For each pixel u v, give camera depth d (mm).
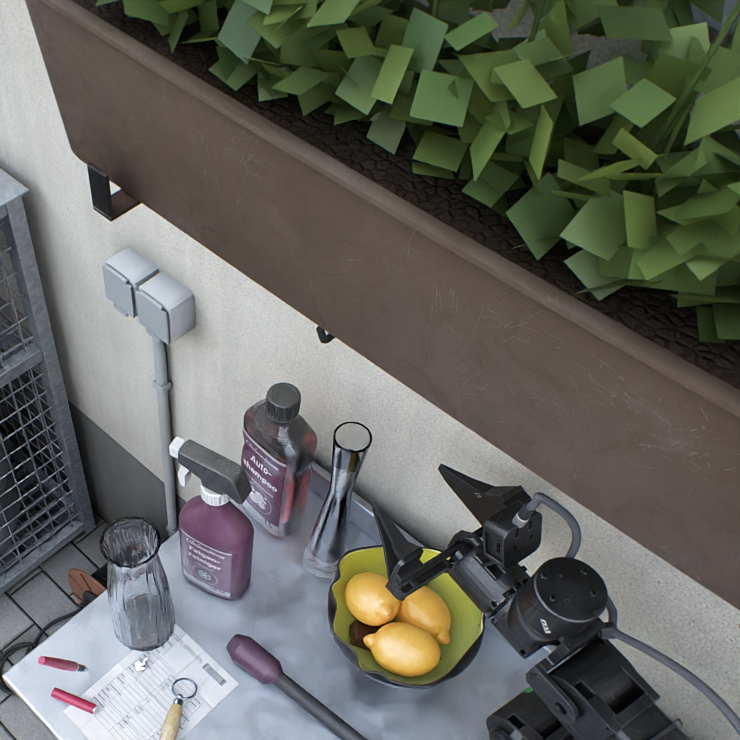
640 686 761
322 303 629
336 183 531
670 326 472
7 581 1993
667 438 472
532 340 497
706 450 458
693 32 440
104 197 712
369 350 624
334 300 615
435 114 451
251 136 562
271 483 1082
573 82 442
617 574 903
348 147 559
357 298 593
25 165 1312
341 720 1011
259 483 1107
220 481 928
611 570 906
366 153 556
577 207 488
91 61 644
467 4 525
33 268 1425
